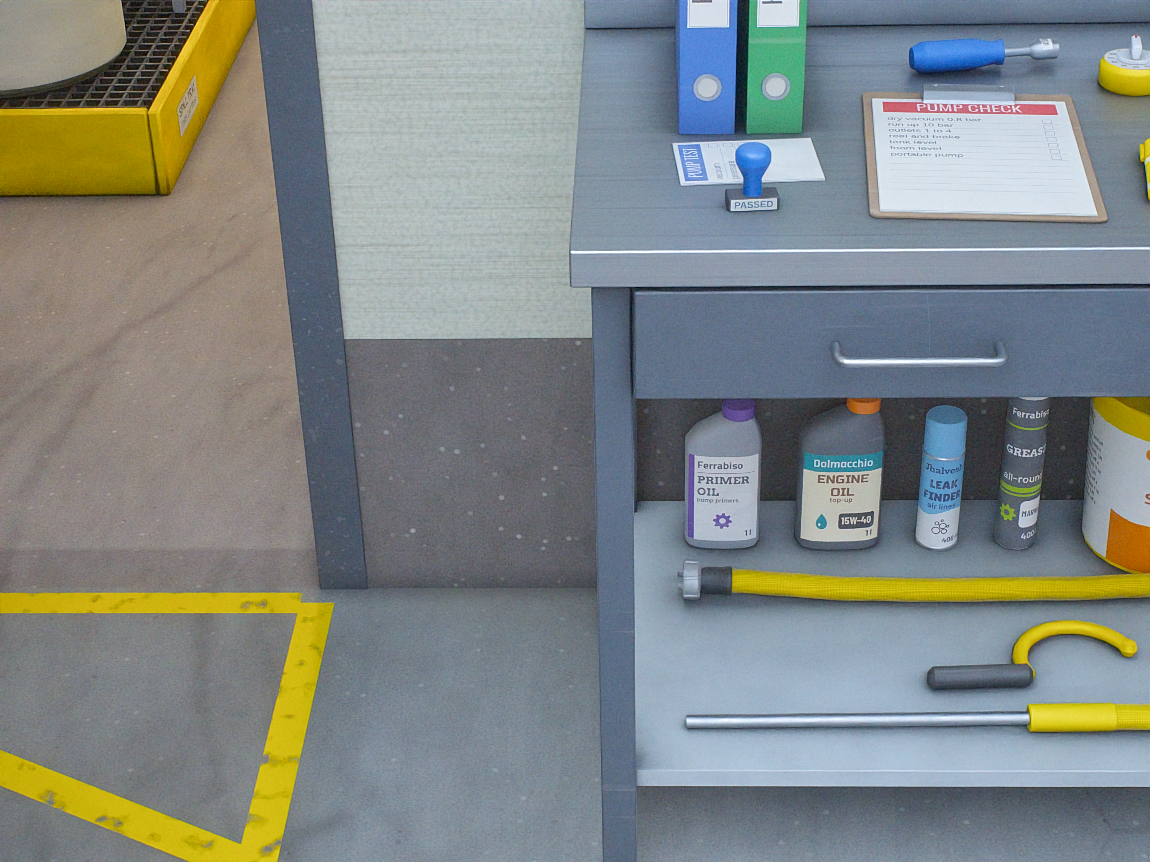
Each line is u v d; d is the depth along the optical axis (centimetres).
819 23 239.7
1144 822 246.8
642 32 239.6
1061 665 242.0
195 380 346.6
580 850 244.9
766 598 255.1
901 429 275.7
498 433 278.0
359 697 271.3
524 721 266.2
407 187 258.7
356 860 244.3
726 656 245.0
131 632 285.0
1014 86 222.3
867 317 192.6
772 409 274.7
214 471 321.2
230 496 314.8
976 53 224.4
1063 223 192.3
